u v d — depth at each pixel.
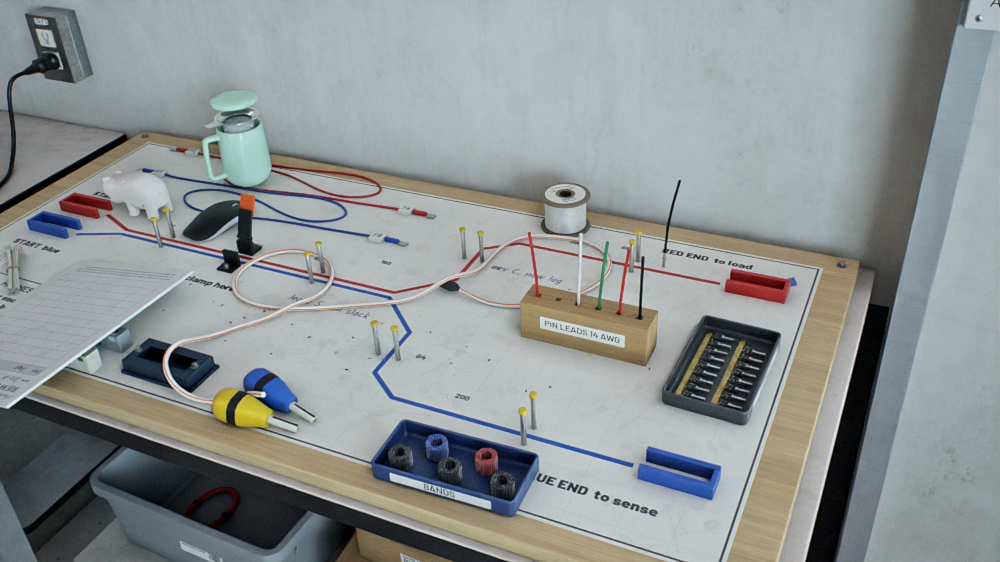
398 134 1.456
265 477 0.964
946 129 1.019
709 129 1.234
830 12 1.096
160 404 1.038
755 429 0.961
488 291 1.190
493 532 0.866
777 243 1.278
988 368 1.143
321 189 1.433
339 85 1.456
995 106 0.988
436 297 1.185
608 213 1.368
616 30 1.218
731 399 0.995
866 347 1.298
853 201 1.202
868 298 1.172
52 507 1.800
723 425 0.968
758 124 1.202
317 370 1.074
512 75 1.317
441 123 1.411
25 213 1.421
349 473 0.937
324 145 1.532
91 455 1.910
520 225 1.322
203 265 1.274
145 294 1.152
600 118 1.294
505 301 1.170
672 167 1.286
